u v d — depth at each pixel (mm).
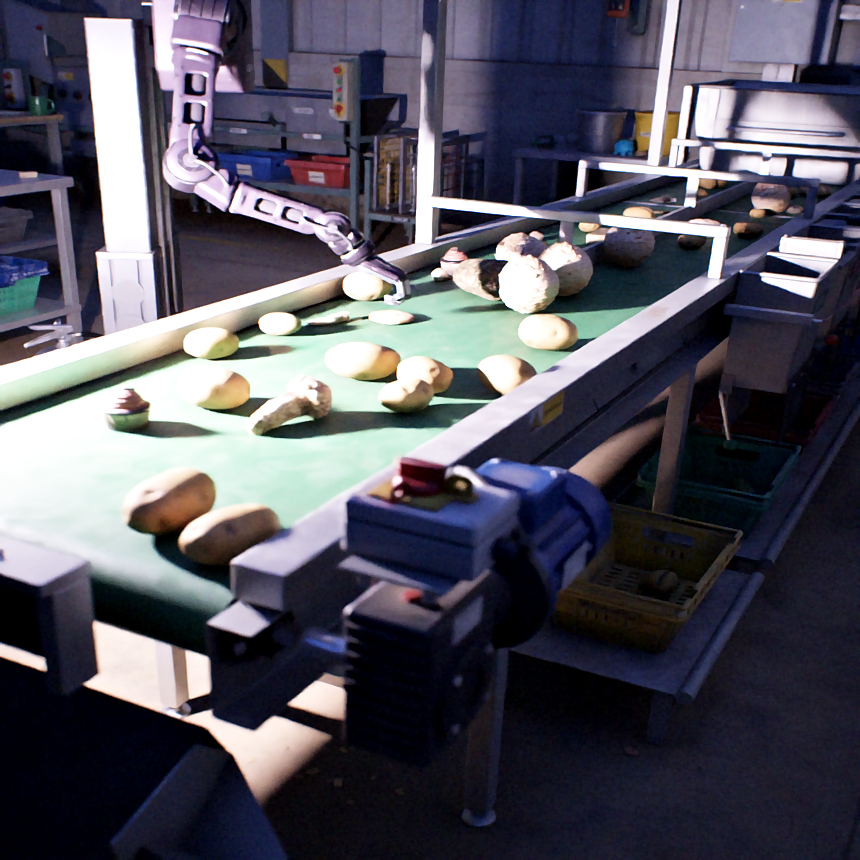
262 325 1937
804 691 2257
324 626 1236
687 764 2020
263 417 1478
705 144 4049
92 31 1982
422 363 1640
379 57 6963
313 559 1059
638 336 1854
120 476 1337
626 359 1812
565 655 2094
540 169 6783
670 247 2870
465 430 1398
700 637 2172
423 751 976
